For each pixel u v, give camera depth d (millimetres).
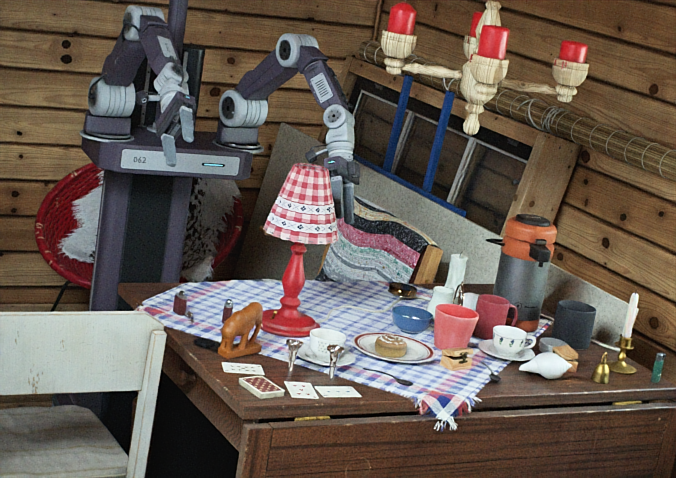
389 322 3533
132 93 3743
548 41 4705
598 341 3659
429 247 4103
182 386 3282
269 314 3353
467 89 3442
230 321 3081
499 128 4681
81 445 3235
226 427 3057
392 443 2995
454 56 5210
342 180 3554
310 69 3633
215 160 3830
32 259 5336
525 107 4688
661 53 4229
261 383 2946
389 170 4968
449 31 5252
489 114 4745
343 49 5678
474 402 3094
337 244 4523
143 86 3961
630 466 3345
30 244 5315
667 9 4193
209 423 3797
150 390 3066
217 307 3433
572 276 3955
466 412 3081
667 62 4188
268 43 5518
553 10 4685
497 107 4822
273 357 3147
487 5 3413
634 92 4343
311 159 3580
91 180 5086
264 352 3170
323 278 4538
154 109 3993
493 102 4834
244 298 3538
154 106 3990
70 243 4913
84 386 3023
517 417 3135
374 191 4924
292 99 5640
